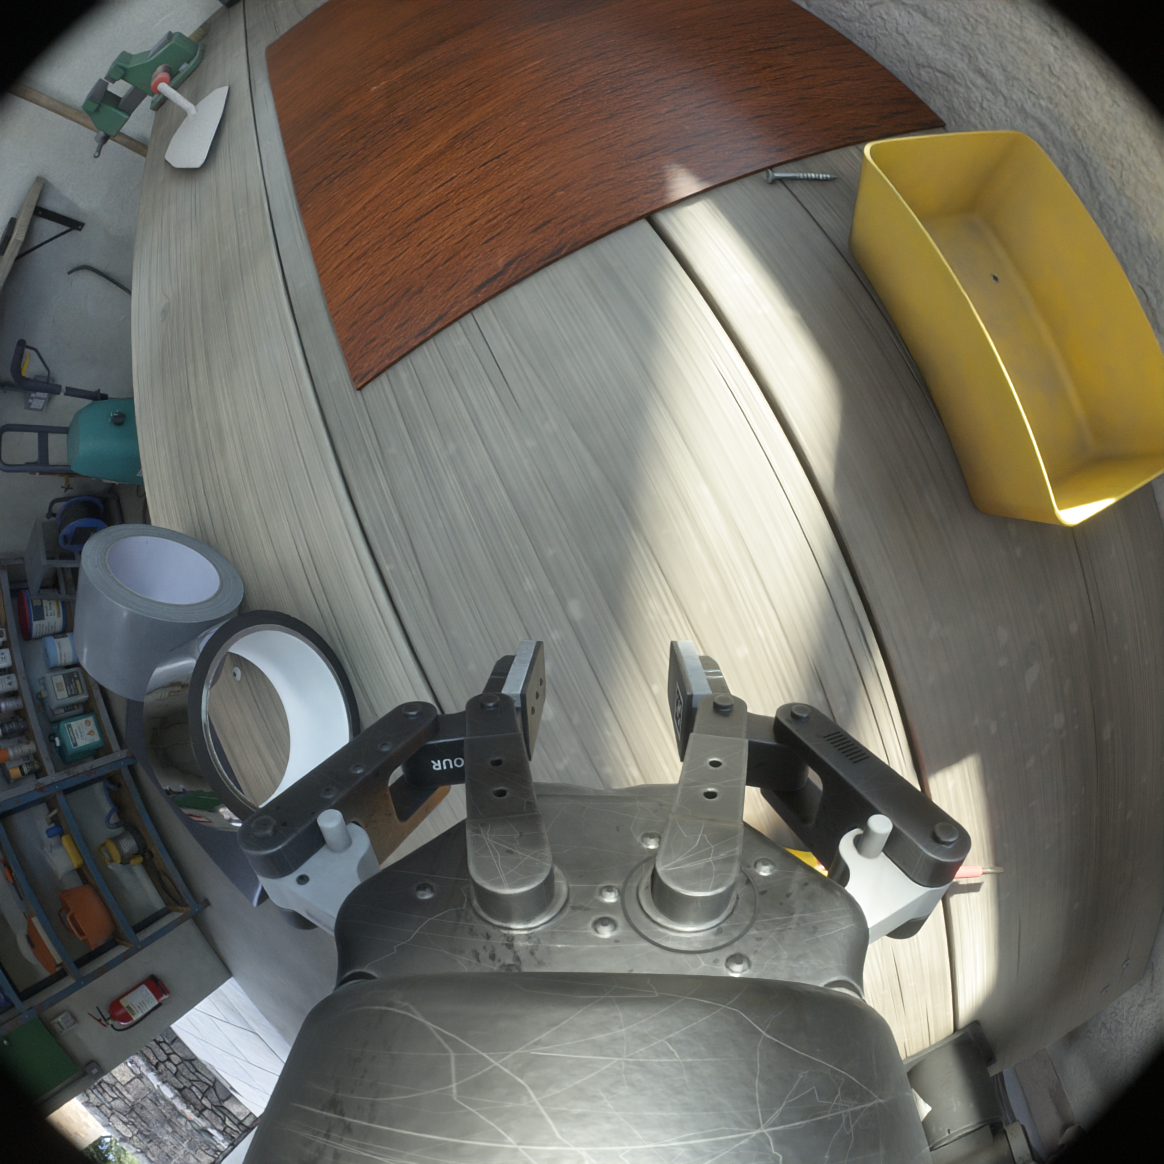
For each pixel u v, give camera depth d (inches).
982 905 7.06
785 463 7.82
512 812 2.96
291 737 10.33
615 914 2.40
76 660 68.05
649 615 8.60
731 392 7.95
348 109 9.42
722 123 7.20
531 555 9.05
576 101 7.88
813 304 7.40
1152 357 3.55
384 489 9.74
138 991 48.44
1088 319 4.68
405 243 9.15
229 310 10.88
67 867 49.68
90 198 22.60
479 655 9.46
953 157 4.48
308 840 2.93
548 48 7.85
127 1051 38.16
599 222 8.09
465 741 3.73
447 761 4.45
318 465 10.17
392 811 3.85
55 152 14.68
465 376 9.13
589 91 7.78
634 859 2.82
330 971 61.54
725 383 7.96
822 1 5.28
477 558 9.32
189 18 12.36
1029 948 6.58
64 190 19.18
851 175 6.78
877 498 7.45
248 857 2.62
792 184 7.16
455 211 8.80
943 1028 7.20
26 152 11.84
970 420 5.84
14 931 33.07
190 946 69.43
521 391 8.87
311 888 2.67
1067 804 6.46
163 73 9.29
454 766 4.48
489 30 8.14
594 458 8.63
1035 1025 6.21
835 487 7.63
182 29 13.02
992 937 6.94
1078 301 4.71
